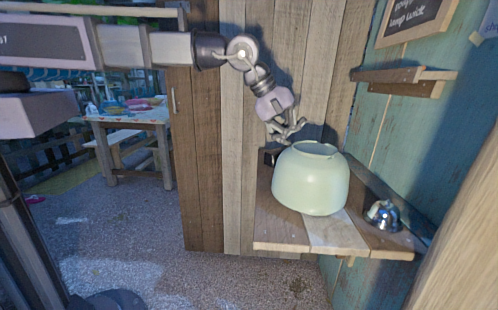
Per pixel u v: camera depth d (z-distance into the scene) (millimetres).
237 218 1237
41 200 1879
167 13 401
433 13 494
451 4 448
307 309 1064
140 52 403
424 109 535
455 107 454
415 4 557
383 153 694
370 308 726
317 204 494
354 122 917
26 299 790
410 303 373
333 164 490
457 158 442
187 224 1282
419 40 569
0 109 427
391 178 646
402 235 444
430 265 334
